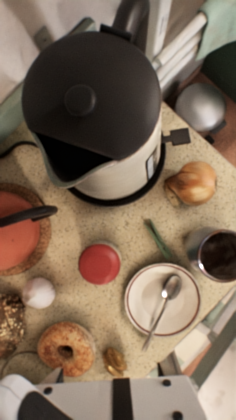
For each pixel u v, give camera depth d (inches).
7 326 16.17
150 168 13.03
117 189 12.97
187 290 16.92
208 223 17.30
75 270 17.33
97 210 17.41
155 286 17.04
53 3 13.05
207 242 16.99
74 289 17.30
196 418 5.65
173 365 24.19
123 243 17.34
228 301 47.12
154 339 17.15
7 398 3.71
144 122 8.47
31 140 17.59
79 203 17.44
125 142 8.45
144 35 11.73
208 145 17.43
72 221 17.41
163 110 17.53
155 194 17.39
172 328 16.74
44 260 17.37
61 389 6.81
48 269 17.35
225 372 17.38
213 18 20.83
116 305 17.24
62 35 15.26
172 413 5.82
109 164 8.77
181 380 7.01
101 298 17.26
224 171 17.38
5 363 17.23
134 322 16.63
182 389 6.63
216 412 17.32
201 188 14.65
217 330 46.18
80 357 15.89
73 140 8.54
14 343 16.60
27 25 12.84
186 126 17.48
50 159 9.18
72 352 16.53
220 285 17.19
